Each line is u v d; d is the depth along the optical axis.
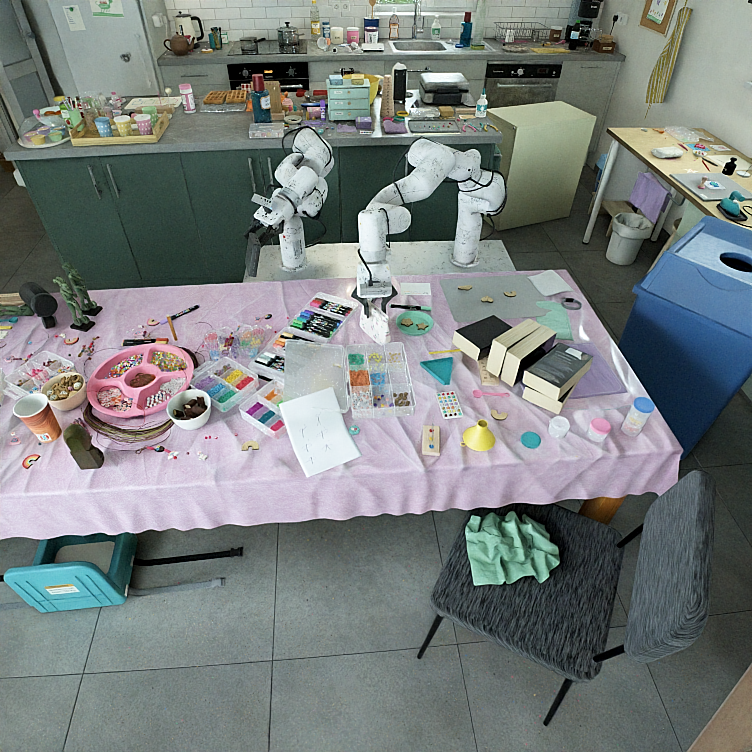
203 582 1.783
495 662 1.603
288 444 1.283
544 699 1.526
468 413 1.362
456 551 1.388
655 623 0.992
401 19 4.058
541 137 3.242
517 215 3.599
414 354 1.532
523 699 1.526
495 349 1.405
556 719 1.487
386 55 3.708
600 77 3.965
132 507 1.240
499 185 1.719
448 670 1.586
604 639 1.223
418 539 1.912
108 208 2.574
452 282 1.807
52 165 2.397
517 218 3.617
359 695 1.534
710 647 1.629
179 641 1.640
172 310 1.682
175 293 1.752
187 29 3.765
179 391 1.371
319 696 1.531
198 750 1.424
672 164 2.628
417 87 3.917
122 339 1.573
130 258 2.784
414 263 2.050
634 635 1.045
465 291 1.767
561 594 1.302
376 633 1.667
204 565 1.830
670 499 1.203
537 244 3.503
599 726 1.472
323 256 2.084
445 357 1.523
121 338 1.577
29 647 1.613
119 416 1.312
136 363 1.474
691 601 0.919
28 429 1.309
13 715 1.471
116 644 1.628
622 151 3.114
